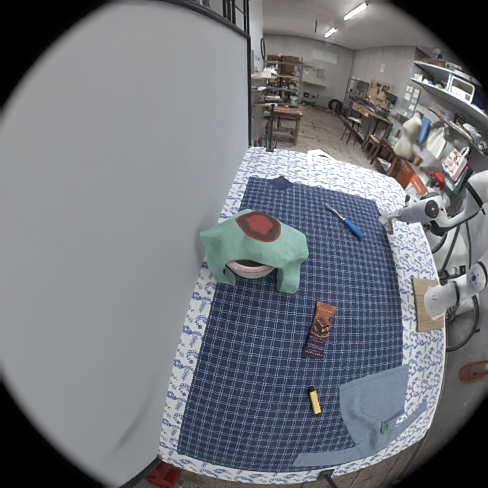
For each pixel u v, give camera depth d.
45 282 0.094
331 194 0.862
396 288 0.560
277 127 2.530
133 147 0.207
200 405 0.369
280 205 0.808
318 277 0.609
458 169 0.668
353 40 1.490
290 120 3.511
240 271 0.480
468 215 0.234
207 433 0.307
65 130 0.081
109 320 0.205
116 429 0.126
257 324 0.525
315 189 0.880
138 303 0.287
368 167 2.395
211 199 0.630
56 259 0.112
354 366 0.419
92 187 0.154
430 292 0.480
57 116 0.060
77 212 0.139
